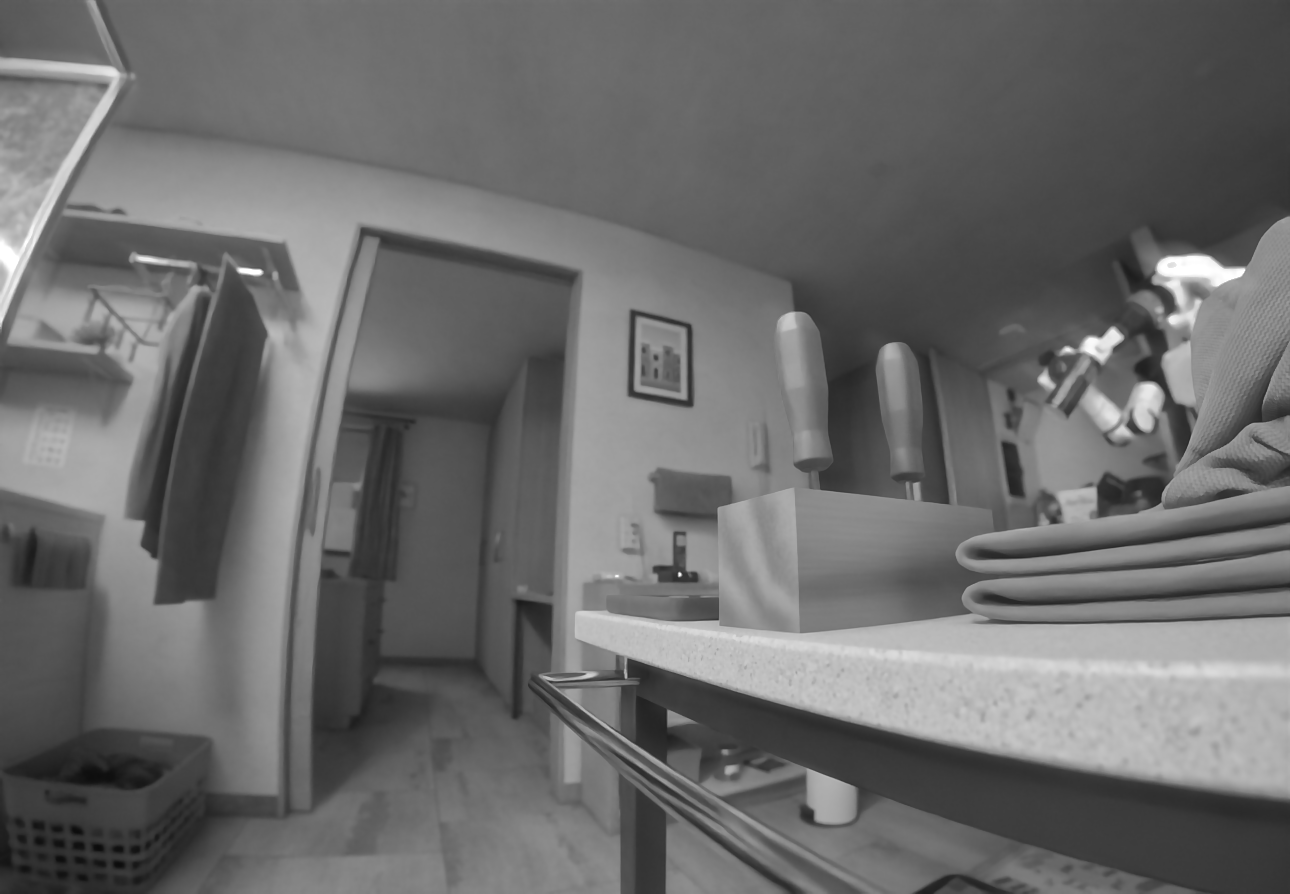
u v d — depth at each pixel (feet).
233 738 3.984
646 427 6.798
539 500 10.397
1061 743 0.321
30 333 3.272
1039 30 3.755
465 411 15.573
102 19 1.576
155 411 3.037
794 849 0.341
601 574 5.633
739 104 5.211
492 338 10.932
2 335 1.544
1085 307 8.647
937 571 0.918
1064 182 5.692
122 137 4.411
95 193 4.199
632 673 1.242
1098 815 0.351
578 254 6.944
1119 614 0.511
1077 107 4.519
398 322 10.072
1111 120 4.560
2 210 1.597
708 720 0.988
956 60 4.304
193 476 3.358
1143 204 5.738
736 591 0.907
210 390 3.531
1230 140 4.273
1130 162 5.084
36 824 2.217
